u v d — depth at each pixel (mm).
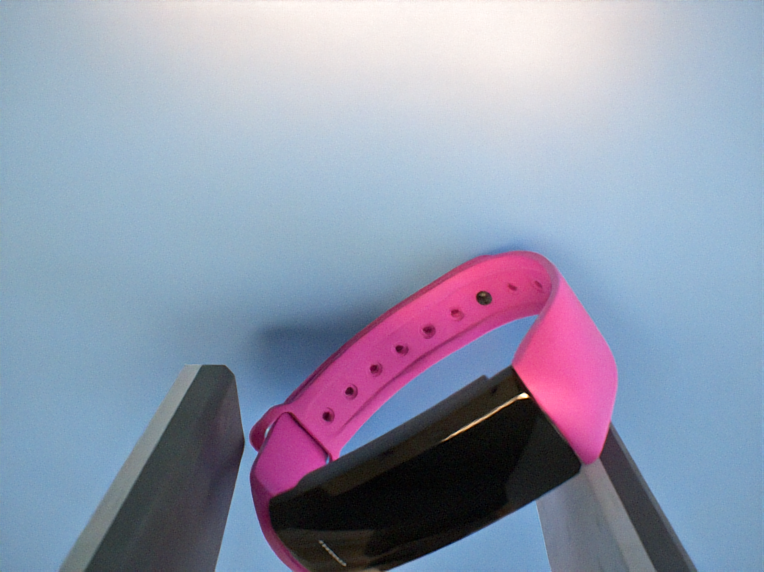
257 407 147
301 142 120
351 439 150
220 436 103
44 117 120
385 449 87
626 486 81
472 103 116
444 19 110
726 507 154
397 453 86
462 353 138
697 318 132
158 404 148
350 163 121
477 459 83
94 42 114
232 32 112
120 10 111
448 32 111
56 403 149
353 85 115
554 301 91
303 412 128
